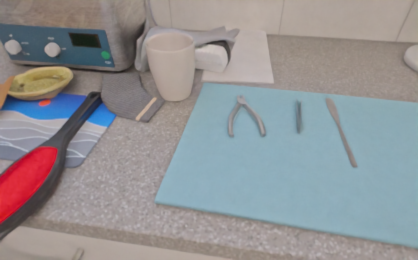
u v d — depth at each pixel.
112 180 0.348
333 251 0.277
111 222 0.302
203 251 0.297
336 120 0.432
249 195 0.322
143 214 0.310
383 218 0.300
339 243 0.284
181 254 0.355
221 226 0.298
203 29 0.755
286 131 0.413
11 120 0.438
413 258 0.273
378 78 0.551
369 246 0.281
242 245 0.282
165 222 0.302
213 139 0.399
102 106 0.468
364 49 0.660
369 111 0.454
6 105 0.471
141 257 0.380
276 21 0.712
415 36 0.684
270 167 0.357
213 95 0.492
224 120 0.434
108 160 0.375
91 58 0.531
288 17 0.702
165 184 0.335
